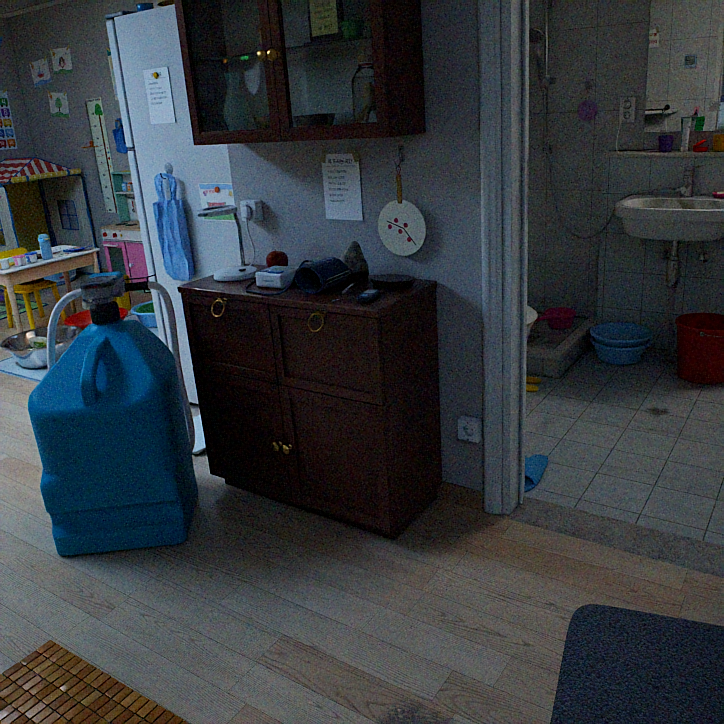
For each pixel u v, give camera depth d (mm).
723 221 2880
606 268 3623
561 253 3847
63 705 1642
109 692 1673
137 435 2106
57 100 5888
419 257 2159
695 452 2580
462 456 2314
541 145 3715
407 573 2041
